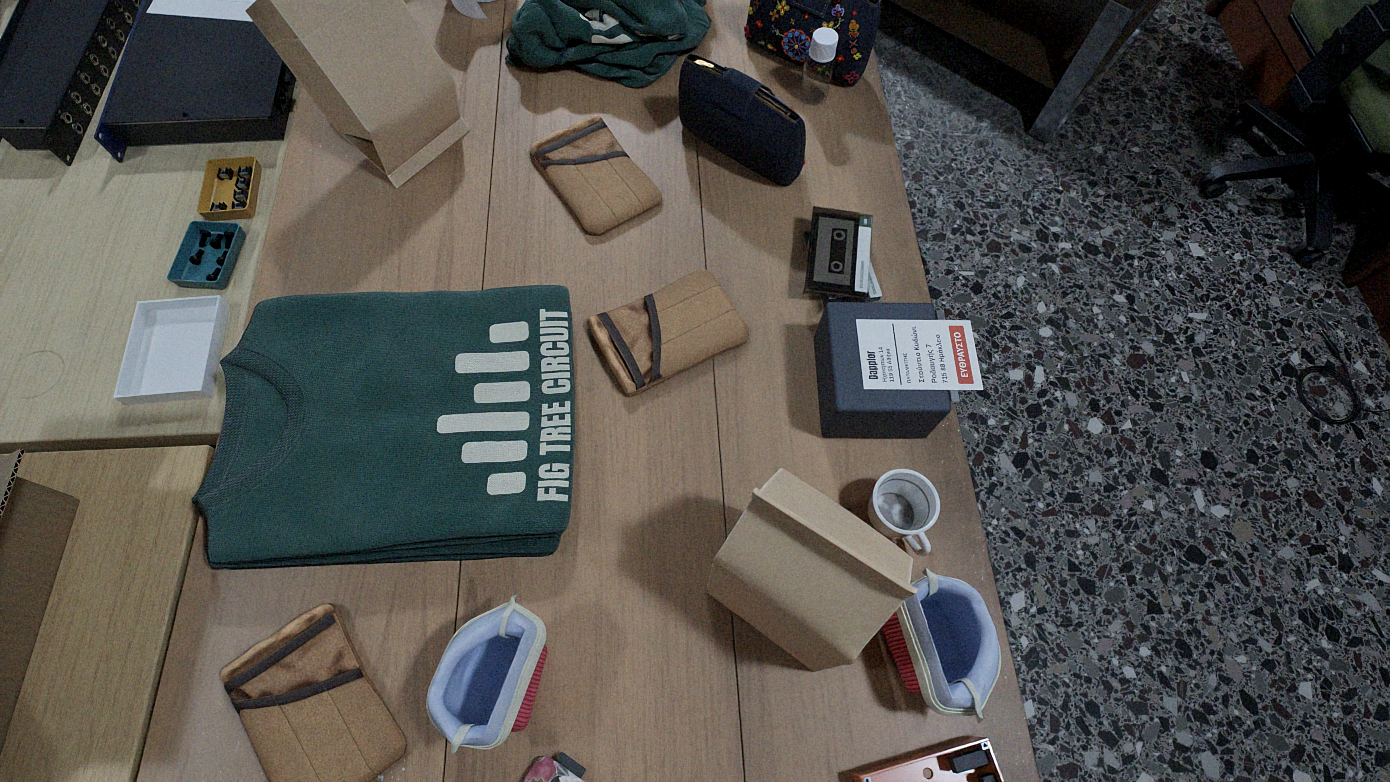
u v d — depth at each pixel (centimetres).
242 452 66.6
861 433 69.9
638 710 60.6
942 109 196.8
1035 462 154.1
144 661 63.0
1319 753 131.6
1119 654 138.0
